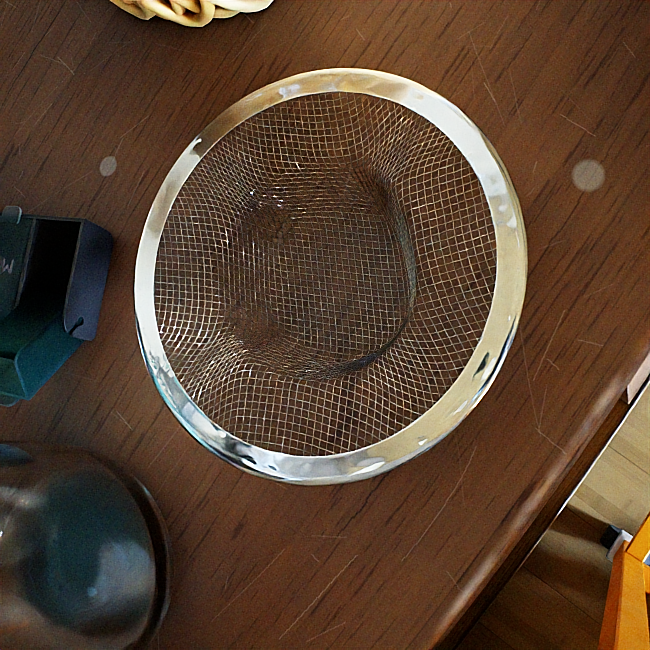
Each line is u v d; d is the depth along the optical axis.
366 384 0.231
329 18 0.252
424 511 0.219
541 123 0.221
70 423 0.268
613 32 0.217
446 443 0.220
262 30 0.261
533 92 0.223
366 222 0.237
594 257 0.211
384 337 0.230
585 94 0.218
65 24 0.296
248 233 0.252
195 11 0.260
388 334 0.229
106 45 0.286
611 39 0.217
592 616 0.960
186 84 0.269
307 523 0.231
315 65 0.251
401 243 0.227
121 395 0.261
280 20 0.259
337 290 0.238
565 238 0.215
